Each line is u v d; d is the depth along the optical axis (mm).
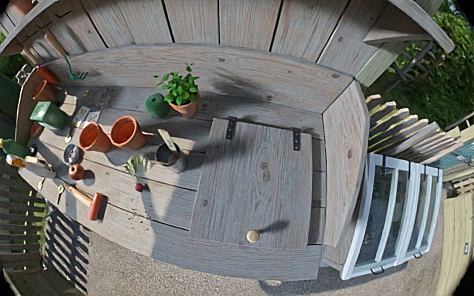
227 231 371
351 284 905
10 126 383
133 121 420
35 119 357
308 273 338
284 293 922
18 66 1672
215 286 944
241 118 517
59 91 567
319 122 526
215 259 355
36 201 853
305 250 366
